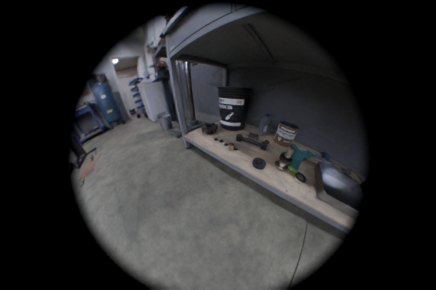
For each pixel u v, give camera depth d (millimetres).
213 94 1012
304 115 528
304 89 434
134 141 980
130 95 3205
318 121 469
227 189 514
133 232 270
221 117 752
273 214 381
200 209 418
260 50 318
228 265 223
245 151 546
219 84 880
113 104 1378
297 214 357
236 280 174
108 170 557
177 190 496
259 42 238
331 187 296
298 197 296
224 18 120
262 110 754
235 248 276
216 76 839
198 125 1175
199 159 716
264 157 503
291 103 554
